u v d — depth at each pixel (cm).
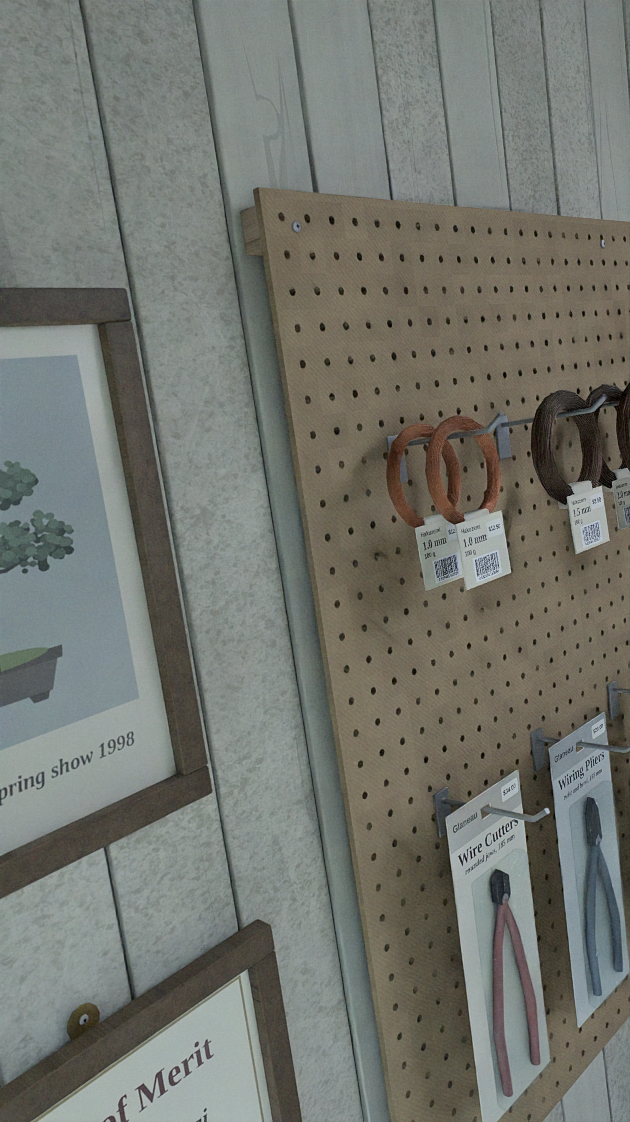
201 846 61.3
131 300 57.8
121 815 54.6
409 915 72.7
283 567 66.7
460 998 77.4
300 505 64.7
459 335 76.9
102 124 56.3
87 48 55.6
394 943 71.4
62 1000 54.1
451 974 76.6
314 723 68.6
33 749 51.6
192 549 60.7
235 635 63.3
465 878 70.3
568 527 89.6
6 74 51.5
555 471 73.8
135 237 57.5
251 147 63.9
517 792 75.2
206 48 61.2
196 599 61.0
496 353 80.7
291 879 67.3
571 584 90.0
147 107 58.1
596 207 98.0
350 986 71.6
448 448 70.9
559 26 92.3
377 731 69.9
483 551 66.6
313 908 68.9
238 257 63.2
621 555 97.2
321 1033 69.6
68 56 54.2
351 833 68.2
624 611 97.8
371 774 69.4
